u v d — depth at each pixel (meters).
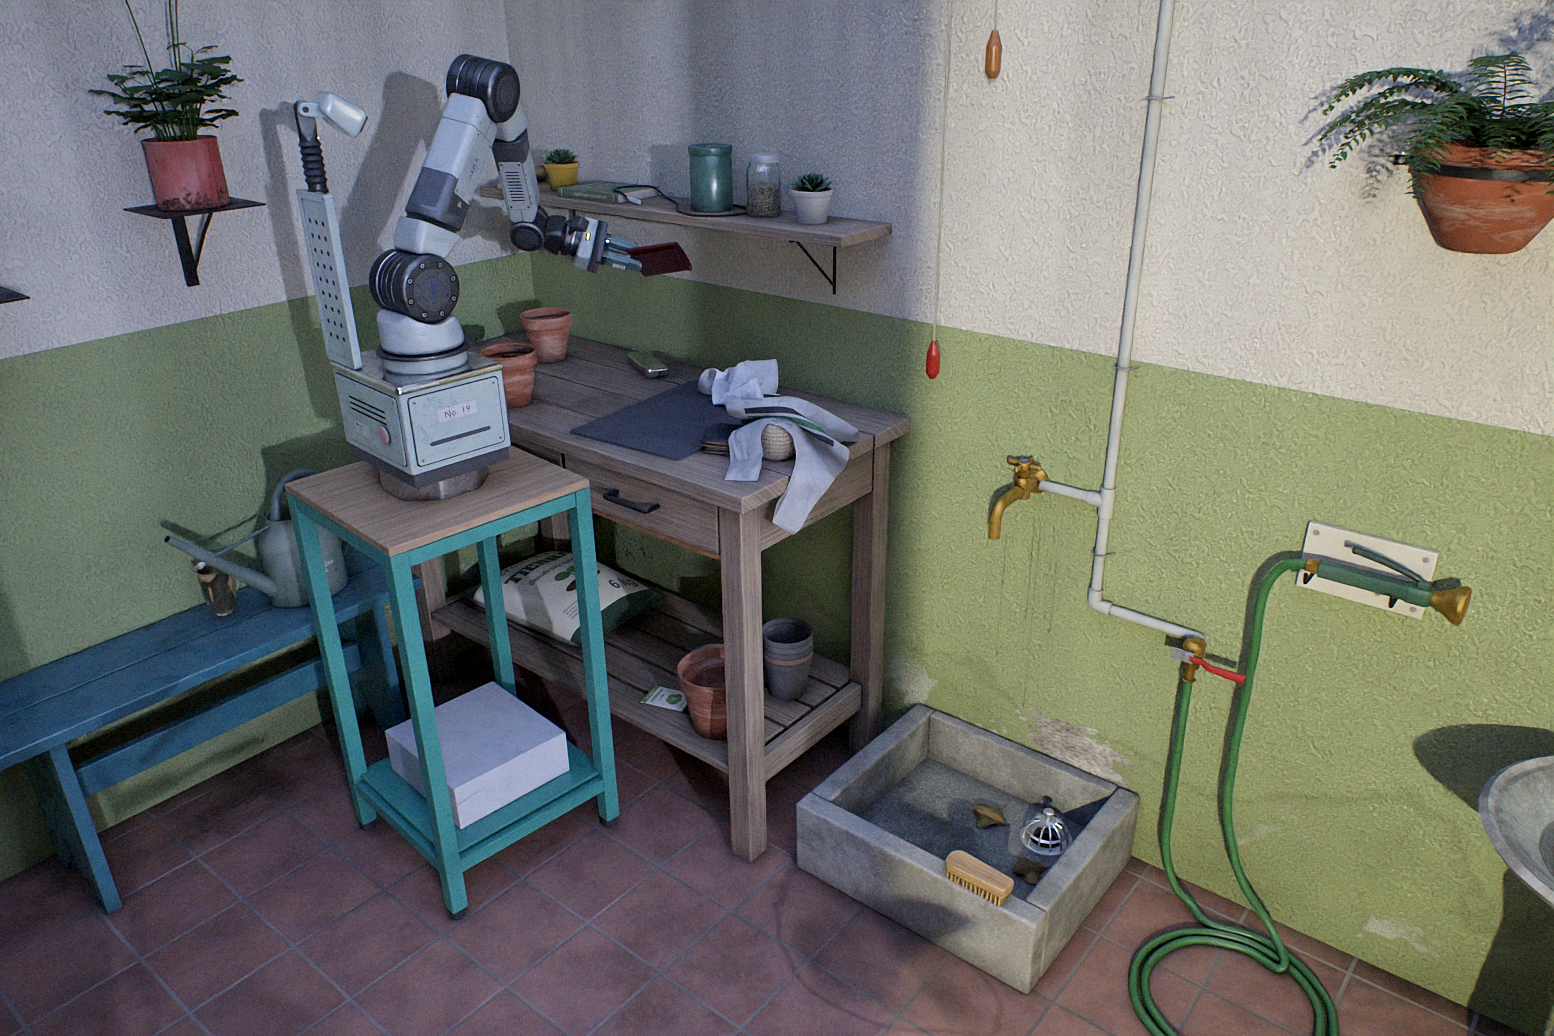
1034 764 2.379
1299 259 1.747
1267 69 1.687
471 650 3.134
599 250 2.233
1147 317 1.935
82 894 2.282
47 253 2.090
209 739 2.423
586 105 2.635
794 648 2.427
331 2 2.379
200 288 2.322
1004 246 2.064
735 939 2.149
